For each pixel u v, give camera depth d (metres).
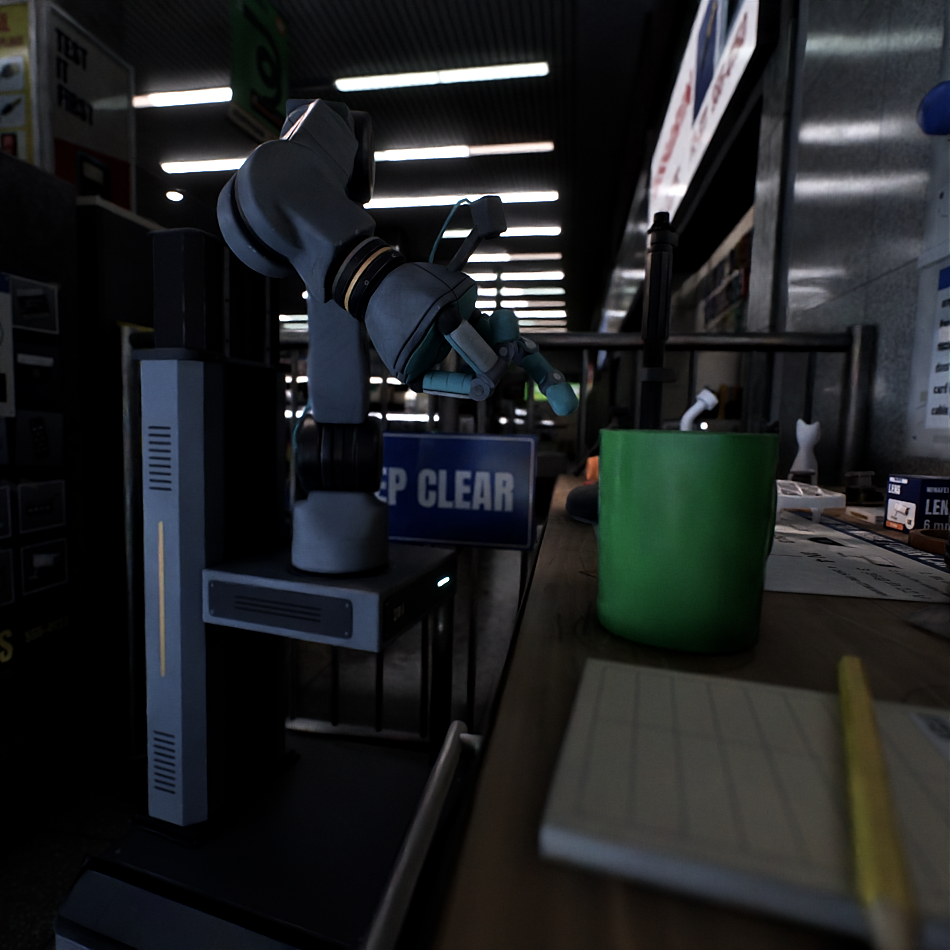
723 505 0.245
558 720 0.194
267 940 0.743
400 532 1.335
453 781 1.054
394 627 0.809
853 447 1.150
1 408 1.181
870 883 0.109
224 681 0.925
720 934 0.114
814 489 0.622
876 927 0.101
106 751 1.518
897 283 1.096
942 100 0.841
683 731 0.174
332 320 0.770
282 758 1.078
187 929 0.774
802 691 0.202
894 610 0.325
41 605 1.296
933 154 0.970
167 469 0.852
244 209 0.422
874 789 0.135
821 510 0.617
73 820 1.301
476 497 1.296
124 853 0.860
